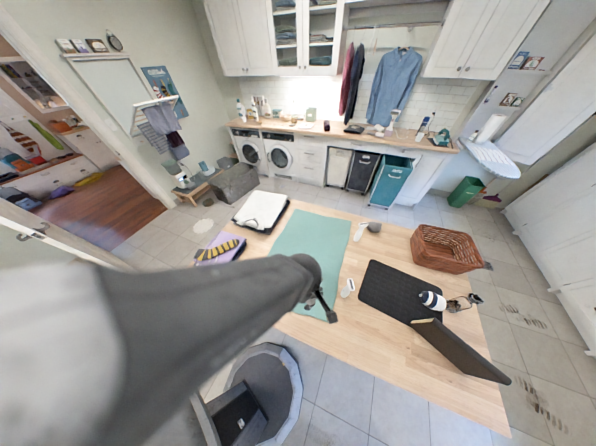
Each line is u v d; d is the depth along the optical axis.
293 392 0.901
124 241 2.038
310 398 1.051
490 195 2.219
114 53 1.410
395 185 1.932
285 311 0.170
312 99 2.206
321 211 1.002
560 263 1.423
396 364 0.500
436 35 1.359
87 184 3.101
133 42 1.542
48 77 1.177
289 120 2.376
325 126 1.917
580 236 1.336
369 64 1.728
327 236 0.862
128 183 3.053
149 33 1.625
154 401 0.051
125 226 2.227
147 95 1.774
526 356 1.143
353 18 1.518
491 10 1.066
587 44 1.067
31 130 2.653
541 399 0.987
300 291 0.183
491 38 1.155
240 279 0.114
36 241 1.358
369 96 1.941
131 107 1.682
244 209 0.947
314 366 1.168
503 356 1.152
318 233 0.878
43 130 2.711
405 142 1.704
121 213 2.430
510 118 1.573
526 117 1.446
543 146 1.449
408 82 1.678
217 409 0.594
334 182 2.579
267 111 2.407
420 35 1.440
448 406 0.431
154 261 1.818
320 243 0.832
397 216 2.213
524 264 1.661
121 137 1.691
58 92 1.259
